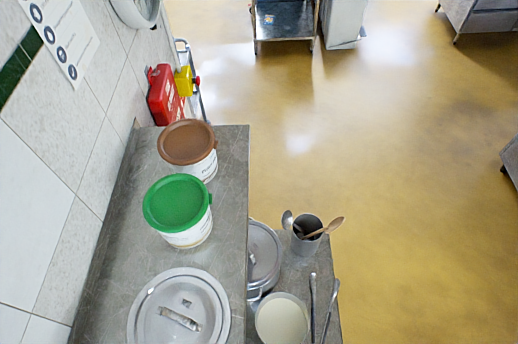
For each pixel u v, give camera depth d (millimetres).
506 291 2010
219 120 2991
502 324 1910
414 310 1983
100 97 676
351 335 1929
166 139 712
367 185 2501
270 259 1119
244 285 622
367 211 2377
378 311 1993
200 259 656
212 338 572
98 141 664
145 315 601
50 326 511
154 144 838
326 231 1138
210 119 3005
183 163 663
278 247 1138
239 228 689
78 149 594
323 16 3549
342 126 2854
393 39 3503
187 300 606
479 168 2522
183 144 700
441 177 2498
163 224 595
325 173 2588
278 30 3391
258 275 1091
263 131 2880
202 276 630
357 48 3456
